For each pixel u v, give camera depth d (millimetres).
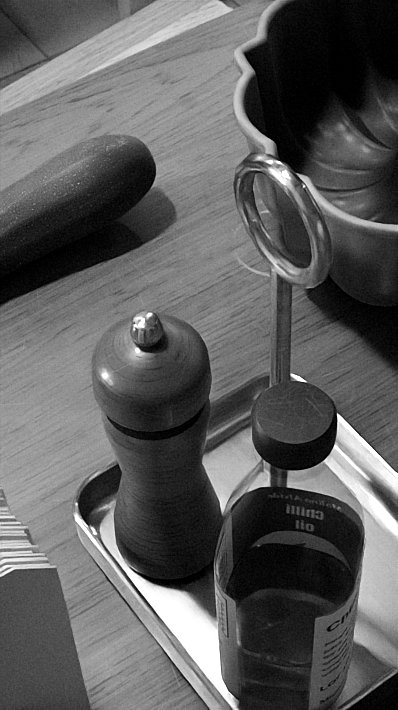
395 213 739
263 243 450
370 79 808
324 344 704
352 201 760
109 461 661
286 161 775
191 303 728
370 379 687
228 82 852
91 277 744
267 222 766
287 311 464
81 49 1360
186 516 579
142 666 587
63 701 515
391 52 811
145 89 851
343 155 793
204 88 849
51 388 694
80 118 836
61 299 735
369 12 781
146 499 570
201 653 585
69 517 641
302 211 411
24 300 736
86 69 1338
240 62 708
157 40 1363
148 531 584
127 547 601
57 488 652
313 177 779
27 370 703
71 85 858
